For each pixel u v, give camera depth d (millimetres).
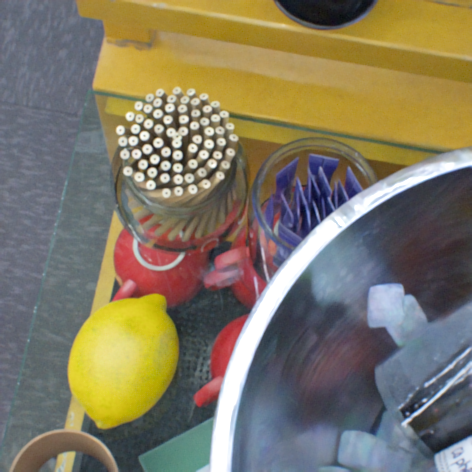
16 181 1971
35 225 1950
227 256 1172
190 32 913
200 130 907
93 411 910
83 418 1214
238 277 1213
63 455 1212
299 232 933
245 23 884
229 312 1253
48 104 2010
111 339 896
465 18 883
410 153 1028
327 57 911
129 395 895
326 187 900
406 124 1026
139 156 892
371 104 1030
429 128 1025
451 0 887
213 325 1249
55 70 2028
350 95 1033
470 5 887
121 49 1043
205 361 1238
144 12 896
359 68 1040
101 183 1972
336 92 1033
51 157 1984
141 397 900
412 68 902
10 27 2050
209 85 1034
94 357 895
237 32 899
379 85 1036
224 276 1213
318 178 913
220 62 1040
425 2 886
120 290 1209
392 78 1038
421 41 877
